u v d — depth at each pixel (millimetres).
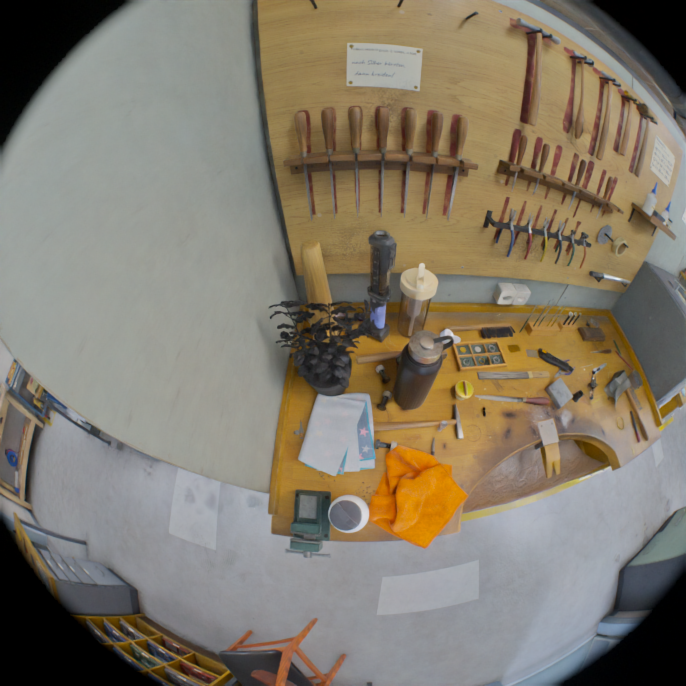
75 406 92
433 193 518
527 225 509
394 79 312
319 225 592
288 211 557
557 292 766
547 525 970
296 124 360
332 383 561
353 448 555
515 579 775
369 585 896
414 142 424
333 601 821
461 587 825
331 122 364
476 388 651
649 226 414
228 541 1019
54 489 711
